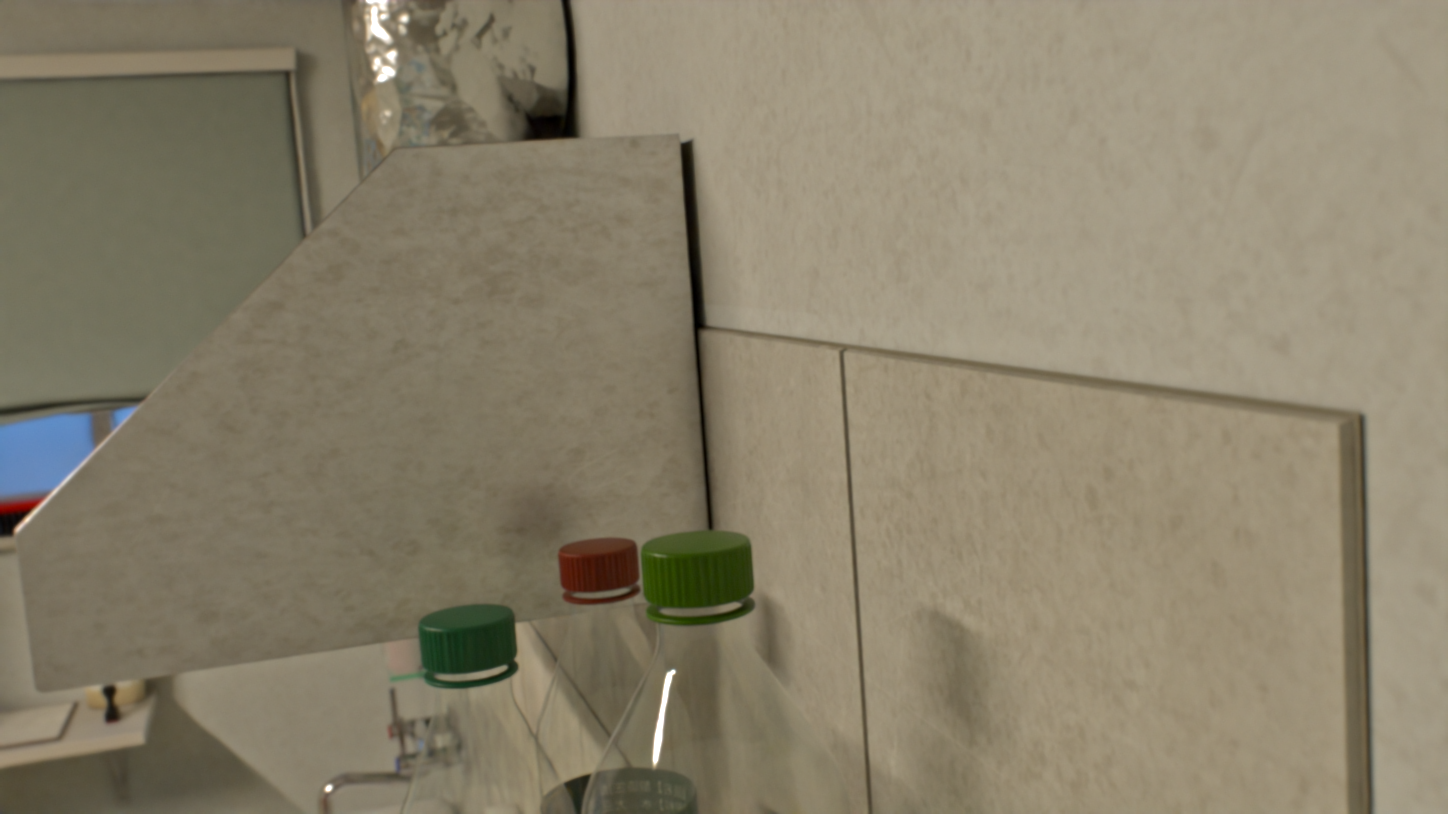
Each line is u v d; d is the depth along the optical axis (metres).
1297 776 0.286
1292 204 0.276
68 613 0.598
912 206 0.441
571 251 0.649
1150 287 0.324
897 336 0.462
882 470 0.475
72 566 0.597
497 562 0.651
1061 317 0.363
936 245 0.428
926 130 0.426
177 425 0.605
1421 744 0.258
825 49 0.495
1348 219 0.262
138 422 0.600
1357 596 0.268
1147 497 0.327
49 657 0.597
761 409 0.592
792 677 0.590
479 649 0.479
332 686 2.818
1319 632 0.275
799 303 0.547
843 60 0.481
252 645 0.622
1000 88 0.381
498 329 0.642
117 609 0.604
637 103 0.753
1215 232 0.300
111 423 2.690
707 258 0.659
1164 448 0.319
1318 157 0.268
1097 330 0.347
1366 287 0.259
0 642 2.628
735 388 0.624
